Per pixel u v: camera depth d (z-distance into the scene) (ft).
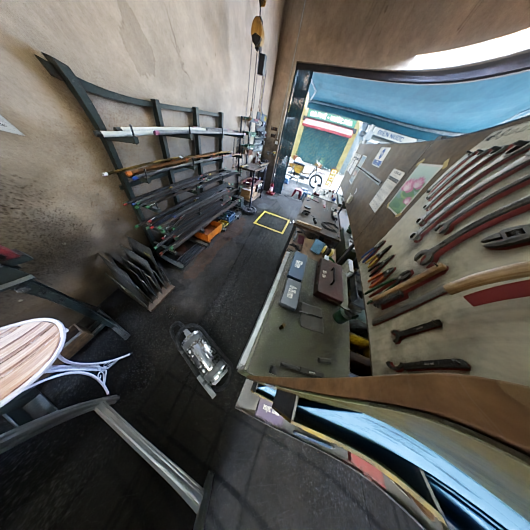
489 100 7.113
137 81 2.973
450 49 5.745
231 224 9.053
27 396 2.674
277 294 2.597
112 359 3.483
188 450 2.647
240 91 6.252
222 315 5.021
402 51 6.004
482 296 0.883
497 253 0.900
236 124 7.289
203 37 3.800
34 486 2.263
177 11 3.186
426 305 1.238
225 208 7.858
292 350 1.977
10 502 2.216
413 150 2.253
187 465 2.502
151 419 2.867
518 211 0.909
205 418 3.091
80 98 2.309
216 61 4.445
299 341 2.079
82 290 3.748
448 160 1.519
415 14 5.611
